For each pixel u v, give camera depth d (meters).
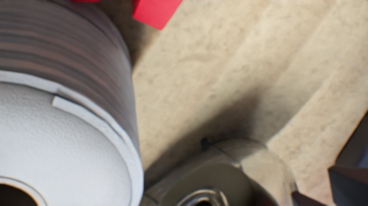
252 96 0.242
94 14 0.193
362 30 0.227
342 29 0.226
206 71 0.231
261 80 0.237
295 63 0.233
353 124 0.259
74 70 0.161
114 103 0.167
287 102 0.246
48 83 0.150
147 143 0.251
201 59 0.227
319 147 0.265
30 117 0.148
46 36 0.166
